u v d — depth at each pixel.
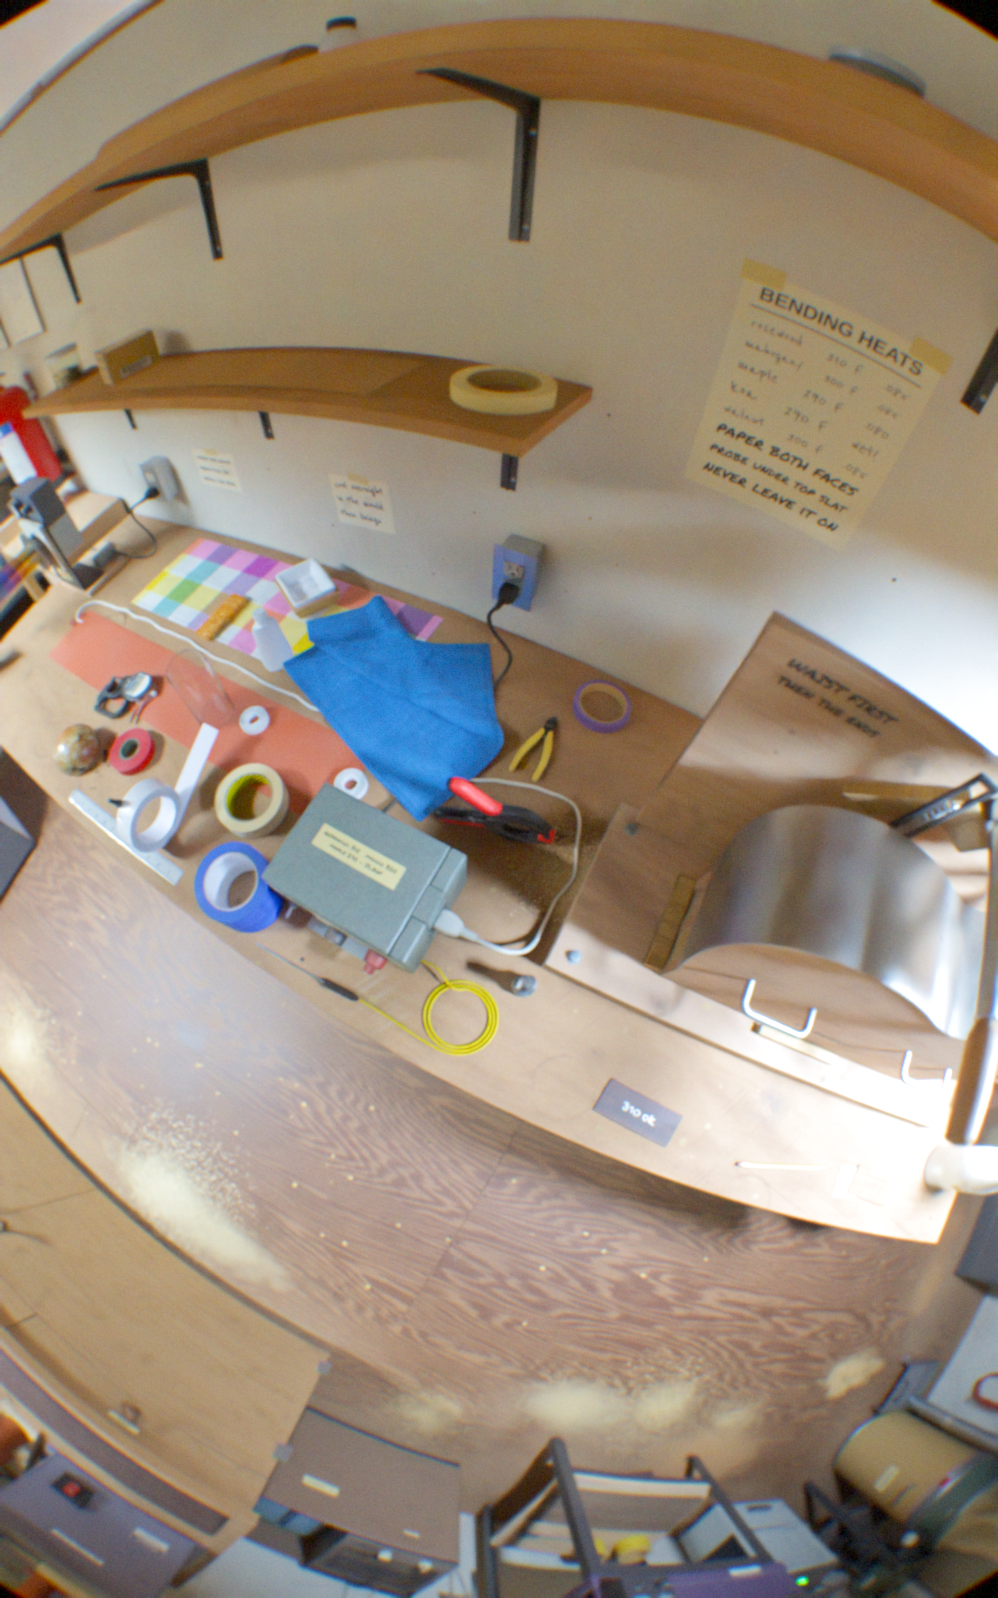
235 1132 1.269
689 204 0.244
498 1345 1.015
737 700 0.457
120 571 1.006
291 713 0.837
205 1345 0.704
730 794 0.578
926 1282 0.966
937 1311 0.882
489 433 0.414
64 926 1.483
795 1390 0.835
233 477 0.876
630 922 0.680
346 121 0.217
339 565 0.997
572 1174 1.274
